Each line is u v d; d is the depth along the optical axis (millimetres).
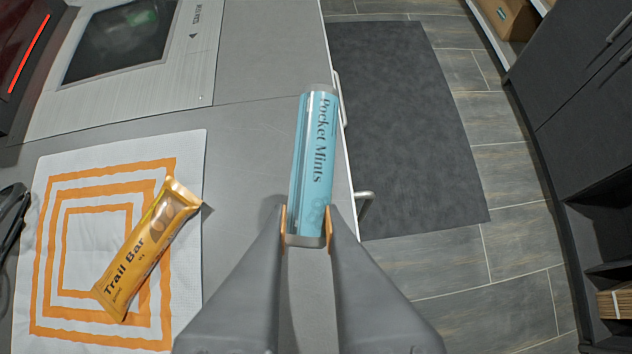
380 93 1384
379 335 83
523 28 1275
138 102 290
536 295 998
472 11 1516
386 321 87
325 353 197
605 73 722
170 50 317
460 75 1425
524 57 1141
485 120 1318
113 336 200
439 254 1097
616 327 802
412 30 1553
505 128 1298
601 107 765
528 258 1060
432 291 1045
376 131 1307
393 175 1226
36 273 219
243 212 240
